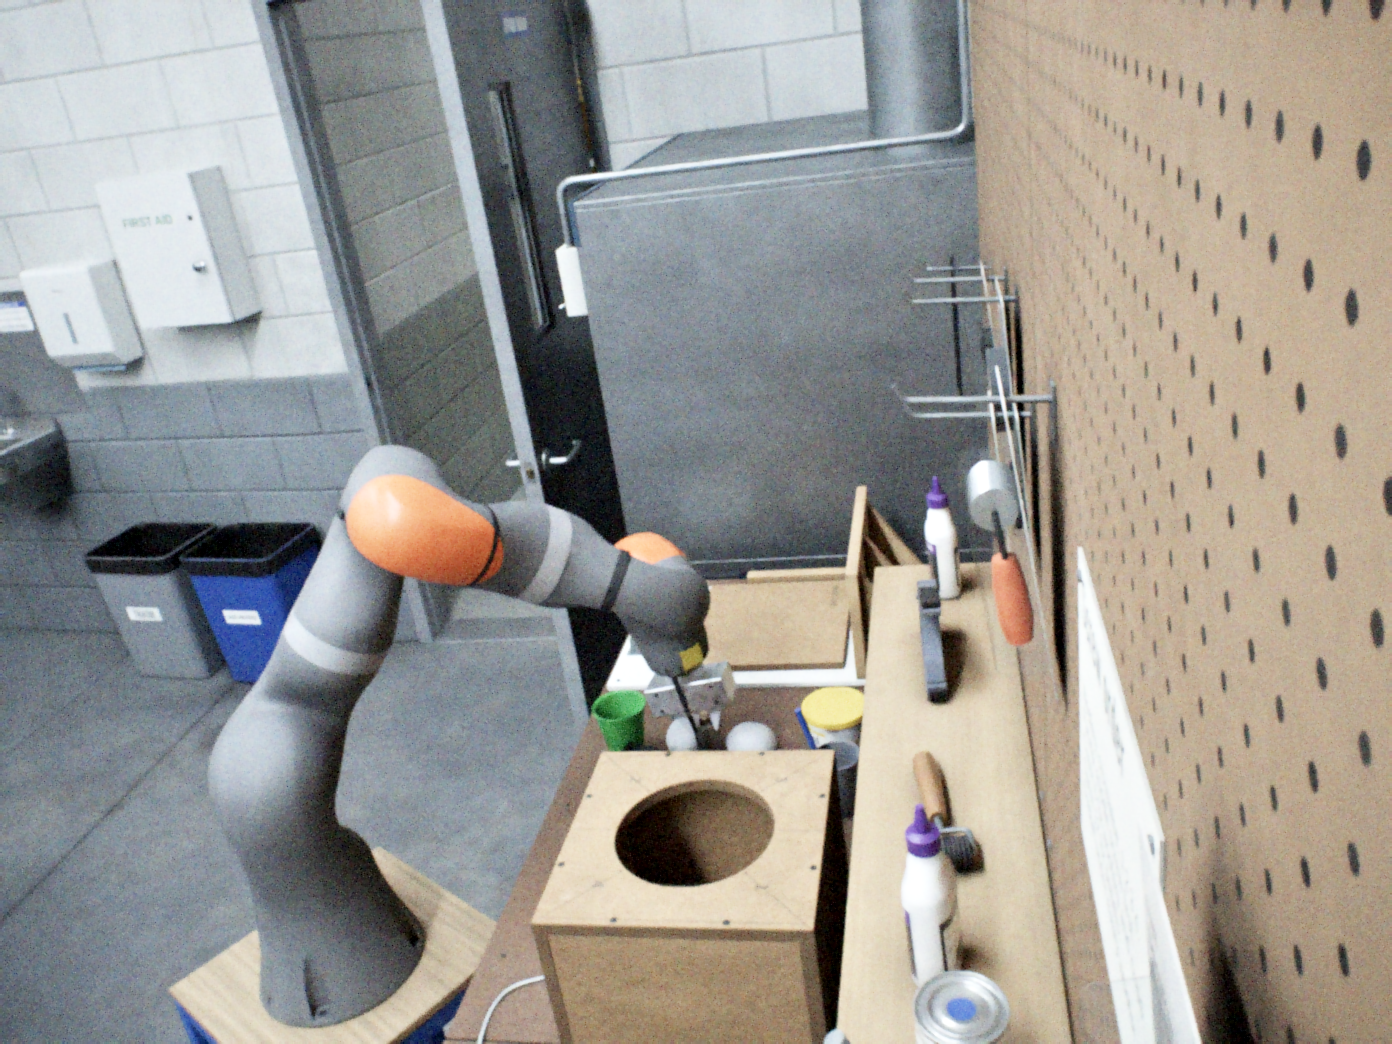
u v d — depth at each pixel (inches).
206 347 151.39
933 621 57.34
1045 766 42.49
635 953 47.11
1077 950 33.29
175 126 139.07
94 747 148.42
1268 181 9.83
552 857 64.35
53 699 162.09
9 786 142.56
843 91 123.57
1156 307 15.29
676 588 62.45
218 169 139.16
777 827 50.88
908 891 37.78
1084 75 21.02
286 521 159.68
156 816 132.28
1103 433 21.25
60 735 152.47
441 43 93.89
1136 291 16.78
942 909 37.59
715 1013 47.69
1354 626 8.33
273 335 147.44
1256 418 10.65
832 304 85.78
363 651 58.28
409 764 134.97
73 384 160.72
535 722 139.56
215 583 151.70
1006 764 49.62
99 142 143.21
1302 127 8.85
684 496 94.34
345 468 153.50
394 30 174.60
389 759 136.51
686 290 87.29
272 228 141.43
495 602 171.17
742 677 78.08
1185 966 15.97
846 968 40.45
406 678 153.82
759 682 77.25
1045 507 35.59
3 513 175.80
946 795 48.28
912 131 85.91
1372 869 8.25
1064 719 33.17
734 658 79.29
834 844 53.33
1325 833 9.29
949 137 81.00
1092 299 21.71
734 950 46.10
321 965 63.01
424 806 127.00
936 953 38.11
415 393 174.59
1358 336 7.91
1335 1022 9.32
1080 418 24.80
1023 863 44.00
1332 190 8.26
